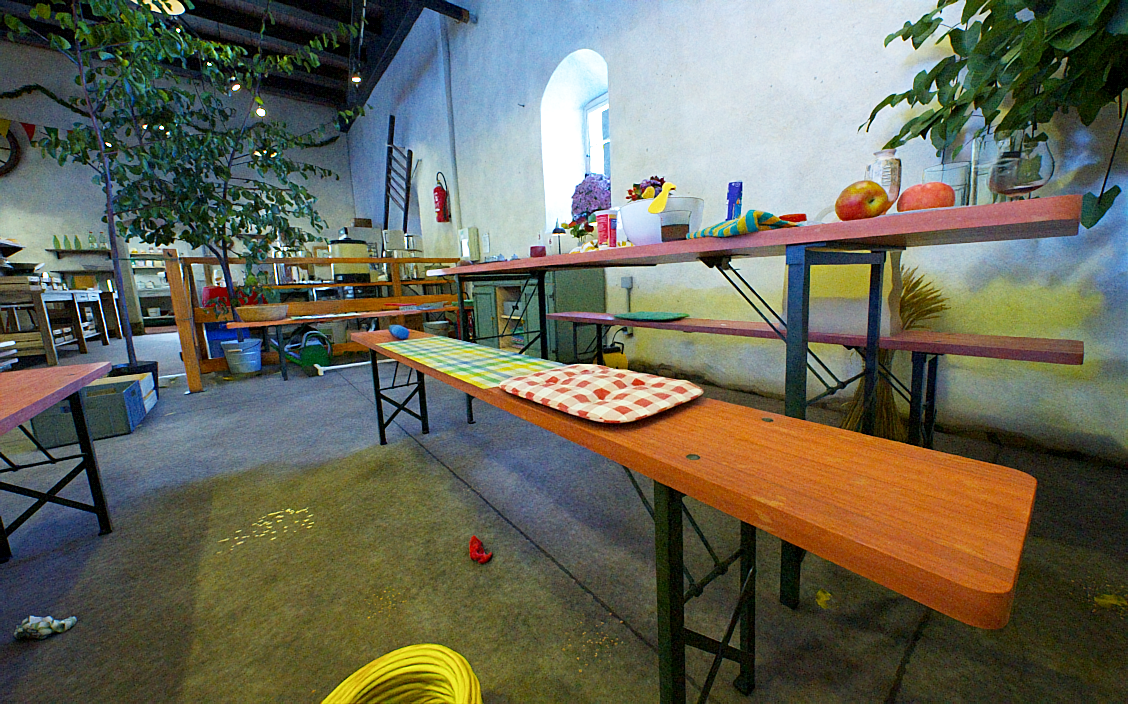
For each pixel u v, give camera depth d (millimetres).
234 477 1546
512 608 874
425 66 5315
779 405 2128
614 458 541
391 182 7010
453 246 5322
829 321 1377
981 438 1608
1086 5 749
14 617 903
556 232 2891
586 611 858
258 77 3463
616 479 1415
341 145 9041
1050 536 1035
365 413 2269
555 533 1127
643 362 2963
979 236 731
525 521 1189
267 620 868
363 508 1293
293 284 4173
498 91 4026
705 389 2477
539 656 760
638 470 507
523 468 1526
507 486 1396
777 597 875
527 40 3549
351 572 1004
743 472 440
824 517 355
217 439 1955
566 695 686
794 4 1920
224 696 708
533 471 1499
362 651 785
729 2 2152
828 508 368
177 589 969
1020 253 1464
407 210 6279
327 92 8003
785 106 2005
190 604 921
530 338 3195
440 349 1351
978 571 286
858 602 854
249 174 8103
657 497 515
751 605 659
